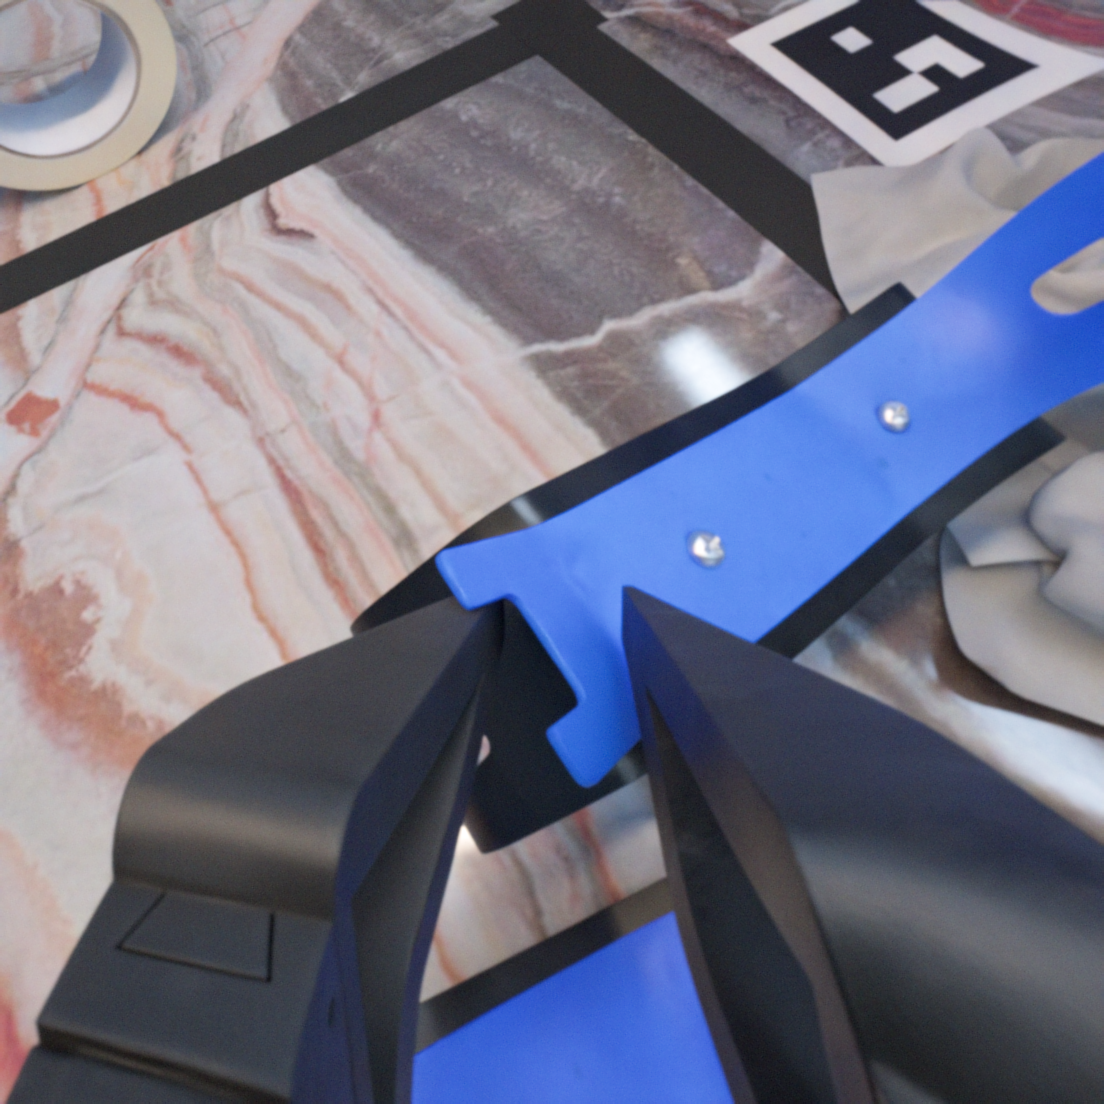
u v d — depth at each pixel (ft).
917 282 0.826
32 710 0.874
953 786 0.200
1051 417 0.741
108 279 1.215
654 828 0.675
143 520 0.973
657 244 1.016
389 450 0.946
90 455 1.044
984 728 0.656
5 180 1.279
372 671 0.303
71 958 0.196
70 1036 0.181
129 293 1.189
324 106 1.318
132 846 0.218
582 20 1.281
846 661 0.708
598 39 1.248
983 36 1.071
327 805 0.213
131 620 0.906
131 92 1.285
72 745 0.842
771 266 0.959
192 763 0.231
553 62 1.243
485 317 1.016
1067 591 0.649
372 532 0.895
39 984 0.715
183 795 0.222
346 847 0.209
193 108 1.398
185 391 1.065
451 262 1.078
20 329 1.201
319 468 0.954
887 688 0.686
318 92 1.341
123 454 1.033
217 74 1.435
